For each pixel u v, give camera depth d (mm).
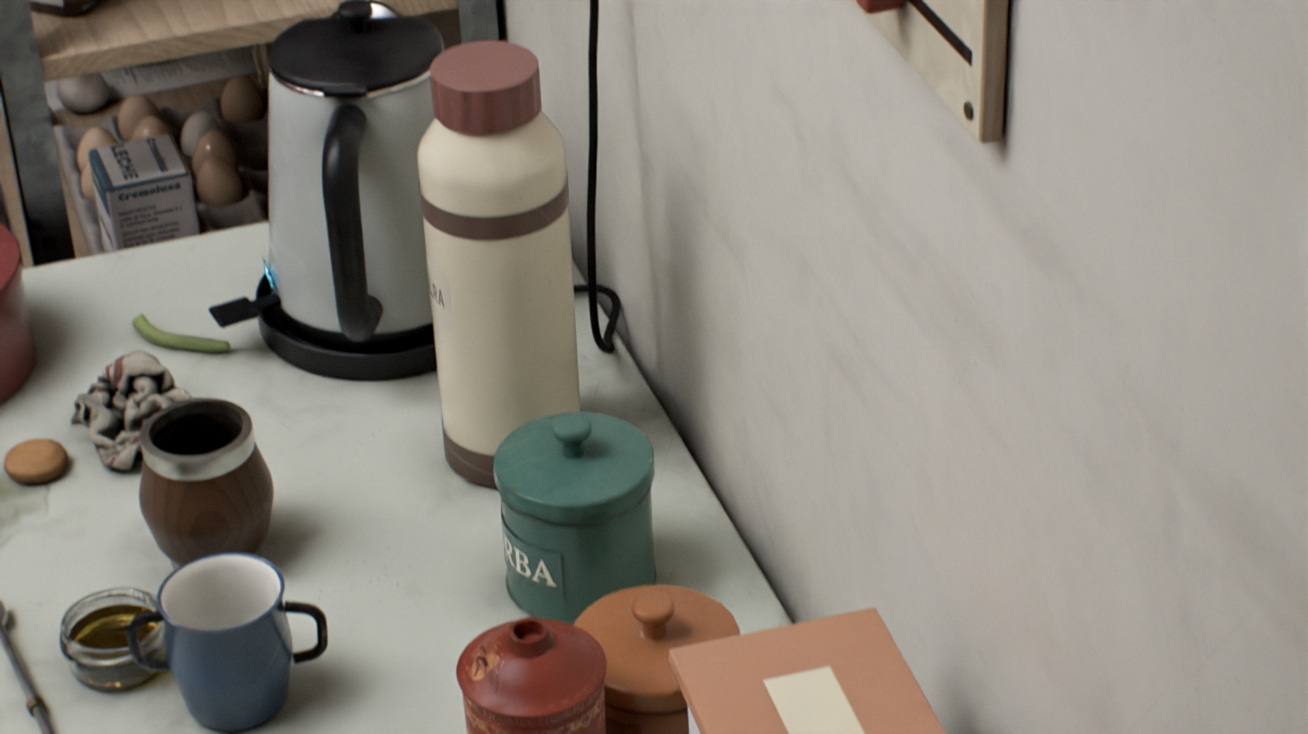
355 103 1789
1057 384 1207
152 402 1816
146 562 1719
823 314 1506
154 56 2028
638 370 1880
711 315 1725
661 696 1488
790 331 1571
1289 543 1024
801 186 1496
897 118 1330
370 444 1817
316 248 1847
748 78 1547
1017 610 1314
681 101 1688
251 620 1610
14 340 1867
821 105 1435
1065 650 1265
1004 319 1251
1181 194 1050
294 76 1796
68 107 2629
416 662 1628
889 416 1435
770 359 1621
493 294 1680
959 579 1384
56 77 2012
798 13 1439
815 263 1500
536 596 1644
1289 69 949
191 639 1537
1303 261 968
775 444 1648
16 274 1853
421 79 1804
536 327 1701
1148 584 1158
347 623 1661
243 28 2039
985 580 1348
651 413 1836
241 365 1902
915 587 1453
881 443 1457
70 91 2621
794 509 1639
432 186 1655
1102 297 1141
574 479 1608
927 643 1453
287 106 1810
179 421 1693
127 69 2714
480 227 1652
